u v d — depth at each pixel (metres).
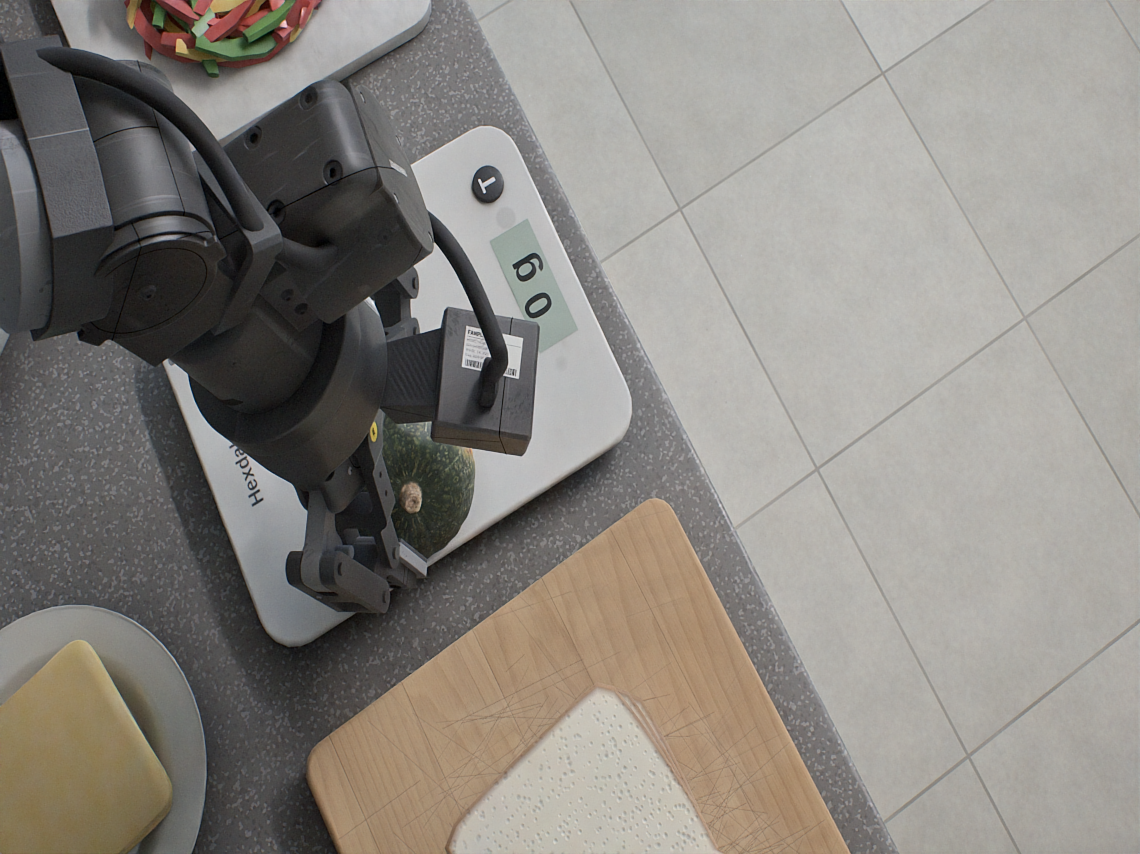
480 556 0.873
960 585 1.833
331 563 0.712
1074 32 2.051
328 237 0.609
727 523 0.883
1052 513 1.861
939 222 1.966
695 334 1.913
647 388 0.904
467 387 0.689
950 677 1.801
